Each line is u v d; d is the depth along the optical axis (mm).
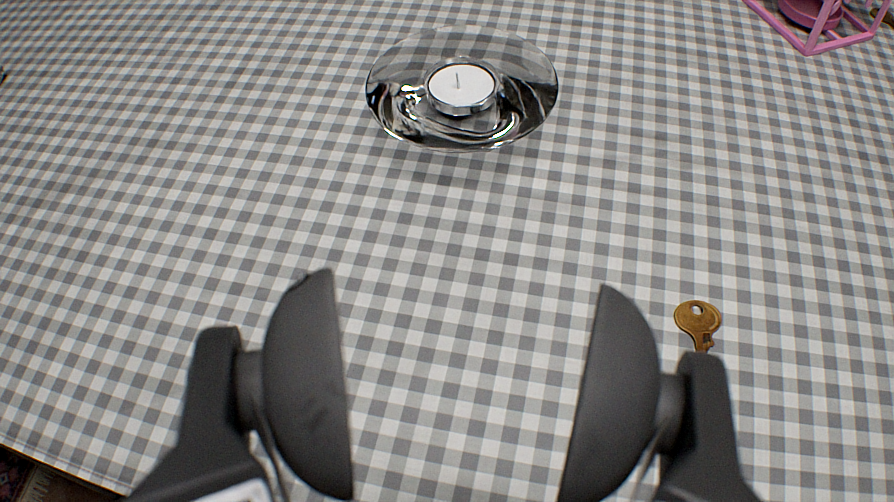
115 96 393
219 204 331
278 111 372
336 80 386
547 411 258
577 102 364
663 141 344
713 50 391
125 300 298
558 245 306
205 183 341
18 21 470
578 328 279
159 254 314
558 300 288
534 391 263
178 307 294
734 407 253
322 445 82
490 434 253
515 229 313
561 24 410
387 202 326
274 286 299
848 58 387
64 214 334
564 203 321
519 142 347
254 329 286
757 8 413
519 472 243
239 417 91
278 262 307
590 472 83
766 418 249
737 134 345
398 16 423
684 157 336
